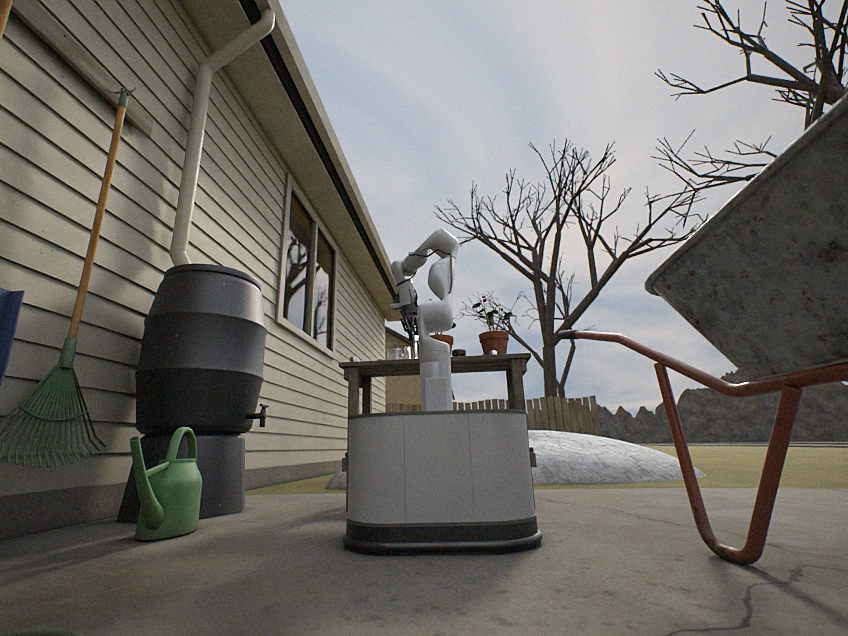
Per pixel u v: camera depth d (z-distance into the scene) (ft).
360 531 3.169
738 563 2.677
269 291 10.403
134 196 6.186
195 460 4.764
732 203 2.336
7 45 4.650
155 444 5.247
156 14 6.968
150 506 3.733
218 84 8.639
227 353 5.615
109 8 6.019
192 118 7.380
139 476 3.577
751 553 2.575
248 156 9.730
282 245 11.183
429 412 3.312
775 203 2.169
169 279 5.840
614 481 8.142
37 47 4.957
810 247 2.103
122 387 5.766
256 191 9.988
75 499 5.010
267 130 10.607
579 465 8.450
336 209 14.181
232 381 5.599
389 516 3.121
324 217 14.645
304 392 12.228
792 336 2.364
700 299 2.851
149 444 5.306
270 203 10.731
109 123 5.835
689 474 3.089
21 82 4.729
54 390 4.580
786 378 2.455
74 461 5.055
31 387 4.619
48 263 4.865
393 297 23.030
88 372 5.281
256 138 10.171
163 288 5.821
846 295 2.043
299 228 16.668
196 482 4.267
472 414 3.295
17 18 4.782
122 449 5.710
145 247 6.352
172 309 5.558
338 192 13.574
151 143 6.635
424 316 4.197
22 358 4.538
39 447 4.396
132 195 6.149
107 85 5.702
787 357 2.441
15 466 4.432
